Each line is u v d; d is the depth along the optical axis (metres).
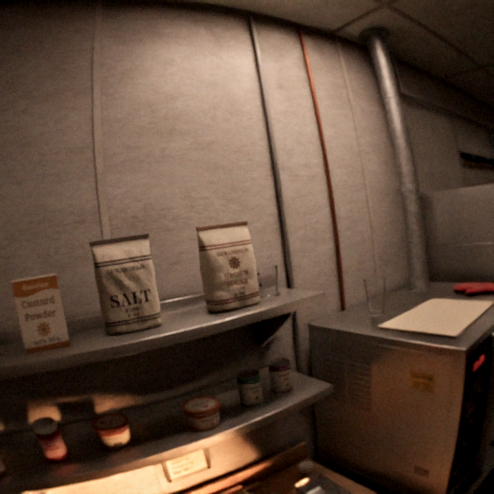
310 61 1.577
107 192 1.109
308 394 1.186
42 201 0.997
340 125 1.656
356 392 1.262
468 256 1.744
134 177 1.156
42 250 0.997
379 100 1.839
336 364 1.342
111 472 0.814
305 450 1.451
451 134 2.308
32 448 0.876
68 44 1.012
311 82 1.549
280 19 1.470
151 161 1.187
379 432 1.172
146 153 1.177
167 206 1.216
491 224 1.595
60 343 0.857
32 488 0.687
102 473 0.801
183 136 1.247
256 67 1.414
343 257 1.634
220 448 1.292
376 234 1.762
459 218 1.764
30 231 0.977
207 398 1.095
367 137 1.758
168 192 1.218
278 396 1.207
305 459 1.447
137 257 0.986
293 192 1.492
